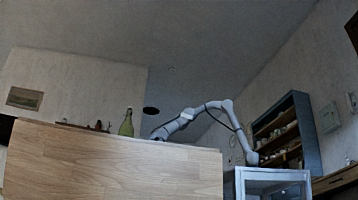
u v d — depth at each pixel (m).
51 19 2.821
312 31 2.609
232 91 4.336
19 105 2.811
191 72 3.886
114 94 3.379
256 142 3.158
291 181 1.027
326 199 1.967
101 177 0.735
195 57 3.565
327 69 2.309
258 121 3.114
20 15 2.642
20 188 0.613
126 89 3.475
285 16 2.783
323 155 2.177
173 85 4.218
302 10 2.659
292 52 2.995
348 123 1.915
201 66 3.746
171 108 4.937
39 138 0.721
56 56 3.366
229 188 1.314
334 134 2.081
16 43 3.143
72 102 3.120
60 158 0.717
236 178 0.937
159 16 2.892
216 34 3.144
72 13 2.775
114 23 2.979
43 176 0.667
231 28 3.037
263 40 3.192
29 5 2.522
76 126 2.830
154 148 0.839
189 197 0.791
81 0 2.605
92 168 0.739
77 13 2.784
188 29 3.081
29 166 0.663
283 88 3.102
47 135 0.736
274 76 3.362
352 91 1.894
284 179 1.002
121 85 3.481
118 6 2.735
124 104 3.354
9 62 3.033
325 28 2.370
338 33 2.151
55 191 0.660
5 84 2.858
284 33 3.043
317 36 2.511
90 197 0.692
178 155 0.853
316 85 2.465
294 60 2.934
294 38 2.976
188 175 0.828
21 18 2.697
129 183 0.755
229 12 2.806
